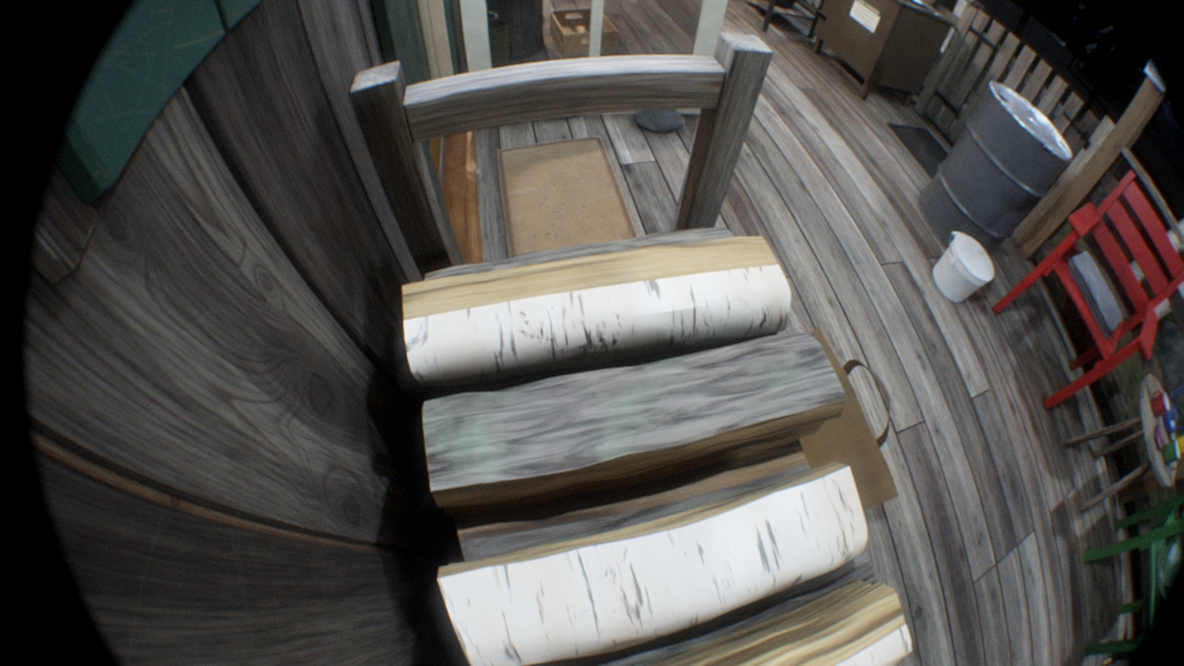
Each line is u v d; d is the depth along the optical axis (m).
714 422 0.362
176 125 0.119
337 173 0.361
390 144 0.362
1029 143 1.045
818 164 1.789
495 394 0.364
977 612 0.966
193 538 0.113
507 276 0.409
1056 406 1.339
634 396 0.367
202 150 0.147
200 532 0.119
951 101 1.918
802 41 2.497
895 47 1.803
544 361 0.408
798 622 0.326
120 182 0.086
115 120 0.051
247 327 0.200
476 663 0.264
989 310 1.525
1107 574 0.951
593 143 1.692
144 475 0.095
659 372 0.379
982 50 1.521
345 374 0.343
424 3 1.127
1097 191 2.285
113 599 0.052
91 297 0.075
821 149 1.849
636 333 0.413
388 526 0.357
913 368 1.355
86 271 0.071
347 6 0.342
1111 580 0.931
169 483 0.110
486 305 0.394
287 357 0.246
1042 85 1.244
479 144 1.669
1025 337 1.488
